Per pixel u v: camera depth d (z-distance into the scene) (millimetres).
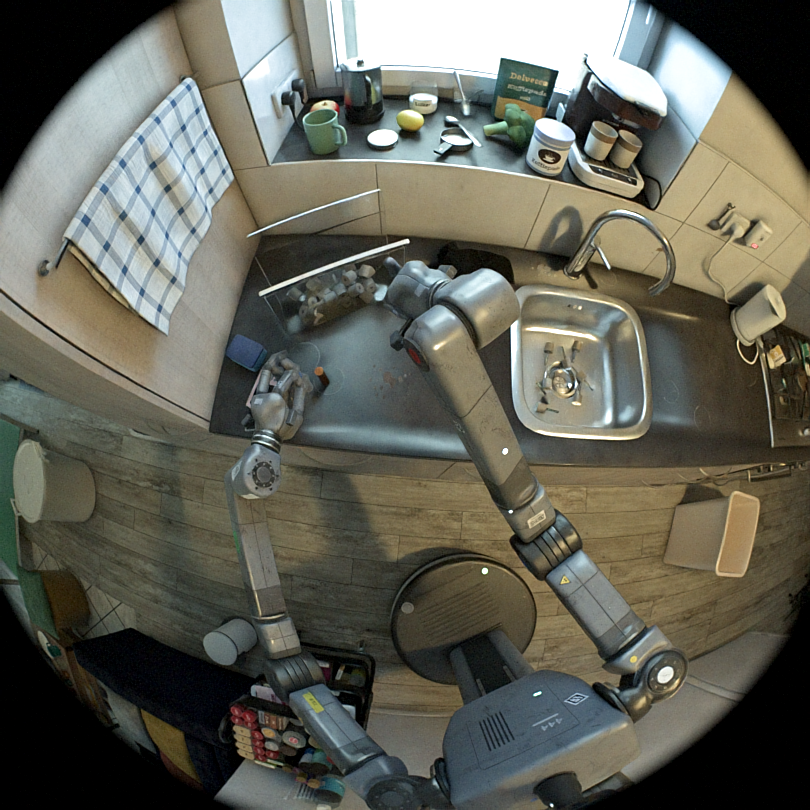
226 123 593
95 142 289
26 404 1757
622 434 832
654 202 702
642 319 930
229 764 677
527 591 1312
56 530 1507
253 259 970
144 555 1534
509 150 757
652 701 319
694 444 824
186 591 1495
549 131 629
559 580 531
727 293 937
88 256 327
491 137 772
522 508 543
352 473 1706
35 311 280
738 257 754
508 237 950
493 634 1210
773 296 730
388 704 1357
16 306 240
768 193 475
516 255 978
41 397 1778
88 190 322
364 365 878
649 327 924
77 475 1479
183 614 1453
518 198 802
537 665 1417
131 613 1409
